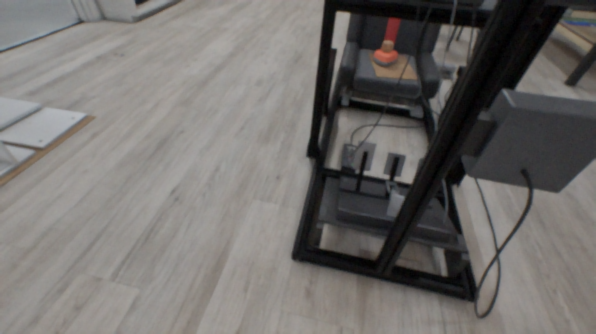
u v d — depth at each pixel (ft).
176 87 5.442
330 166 4.030
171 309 2.551
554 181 1.685
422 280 2.689
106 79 5.546
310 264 2.935
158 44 6.937
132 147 4.120
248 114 4.881
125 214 3.268
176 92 5.306
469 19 2.607
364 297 2.715
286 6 9.952
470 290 2.681
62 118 4.441
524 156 1.623
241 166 3.941
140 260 2.872
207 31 7.752
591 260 3.145
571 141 1.509
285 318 2.544
